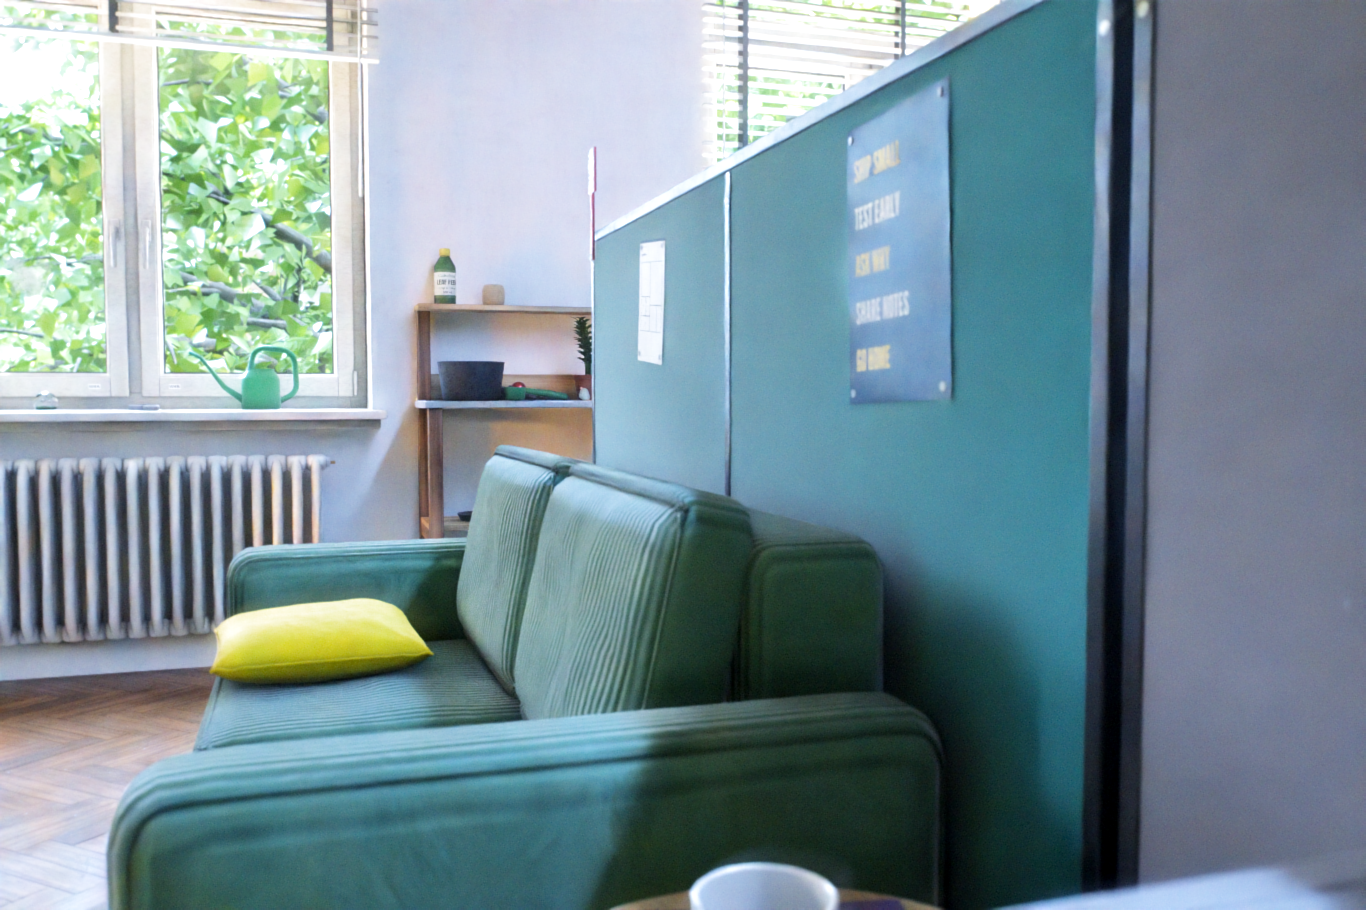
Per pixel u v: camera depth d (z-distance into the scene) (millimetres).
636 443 2092
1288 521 698
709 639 1088
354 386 4029
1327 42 665
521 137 3960
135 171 3806
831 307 1303
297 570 2078
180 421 3649
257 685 1764
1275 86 701
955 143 1049
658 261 1934
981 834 1028
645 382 2029
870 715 1020
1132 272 824
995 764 1005
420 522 3864
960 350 1047
